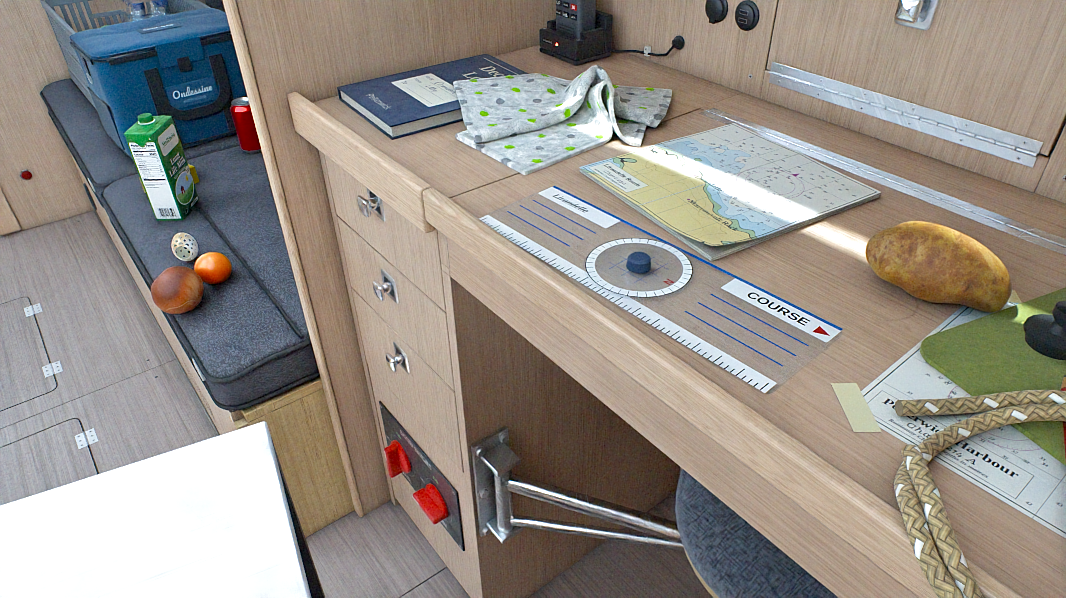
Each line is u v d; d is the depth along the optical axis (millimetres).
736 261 628
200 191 1579
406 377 1060
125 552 439
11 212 2304
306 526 1369
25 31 2120
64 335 1907
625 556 1340
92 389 1735
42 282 2112
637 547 1355
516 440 1024
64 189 2378
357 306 1127
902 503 386
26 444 1593
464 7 1034
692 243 644
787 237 659
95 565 432
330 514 1395
